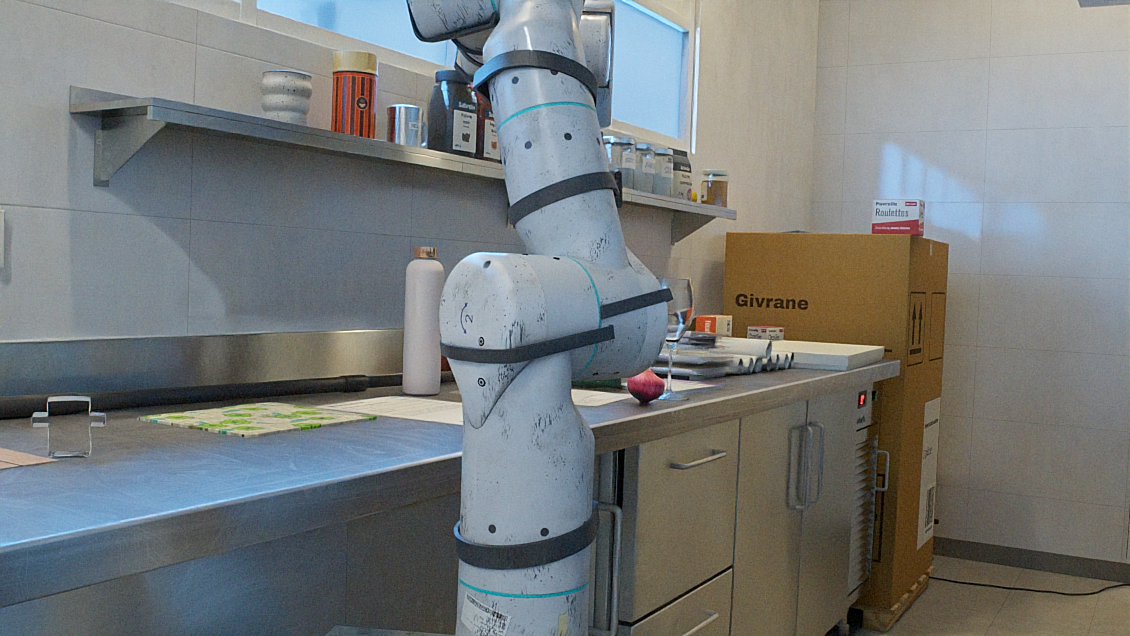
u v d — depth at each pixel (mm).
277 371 1970
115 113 1585
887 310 3425
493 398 934
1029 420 4272
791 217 4505
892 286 3416
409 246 2317
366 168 2183
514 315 904
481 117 2304
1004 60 4300
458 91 2197
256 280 1940
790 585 2611
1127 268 4079
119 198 1679
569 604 956
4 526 867
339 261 2128
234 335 1877
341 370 2121
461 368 953
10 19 1501
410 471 1242
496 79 1059
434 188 2382
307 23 2045
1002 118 4309
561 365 939
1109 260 4112
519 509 935
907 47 4500
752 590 2374
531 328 915
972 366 4384
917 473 3658
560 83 1037
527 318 911
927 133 4464
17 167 1525
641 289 1009
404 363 1924
